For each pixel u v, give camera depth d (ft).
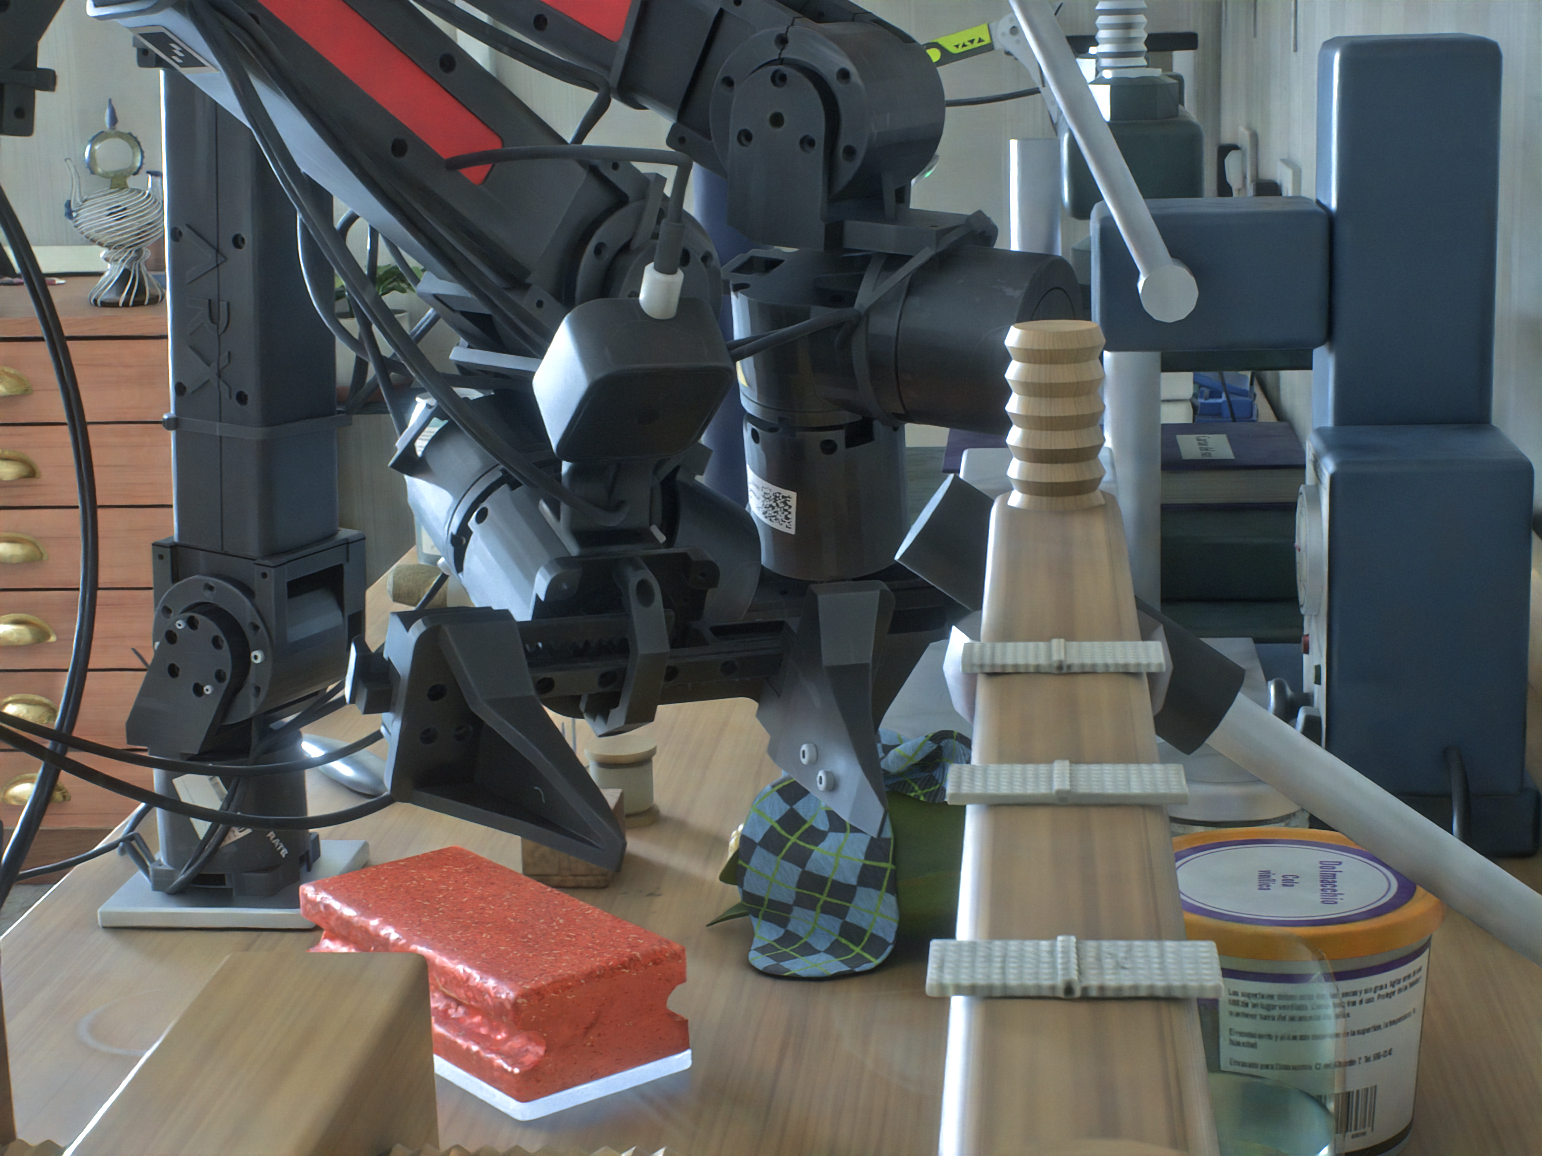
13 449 12.059
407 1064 1.832
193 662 3.461
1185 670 1.973
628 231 2.782
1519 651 3.537
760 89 2.910
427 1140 1.890
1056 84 3.645
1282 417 10.189
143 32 2.538
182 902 3.559
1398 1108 2.740
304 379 3.444
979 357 2.877
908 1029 3.136
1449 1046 3.039
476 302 2.788
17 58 2.275
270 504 3.423
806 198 2.912
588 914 3.104
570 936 3.034
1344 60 3.712
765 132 2.918
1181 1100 0.765
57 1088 3.045
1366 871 2.805
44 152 14.126
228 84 2.564
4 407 12.019
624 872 3.713
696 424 2.596
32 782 12.364
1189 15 13.409
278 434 3.406
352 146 2.497
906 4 13.529
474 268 2.619
